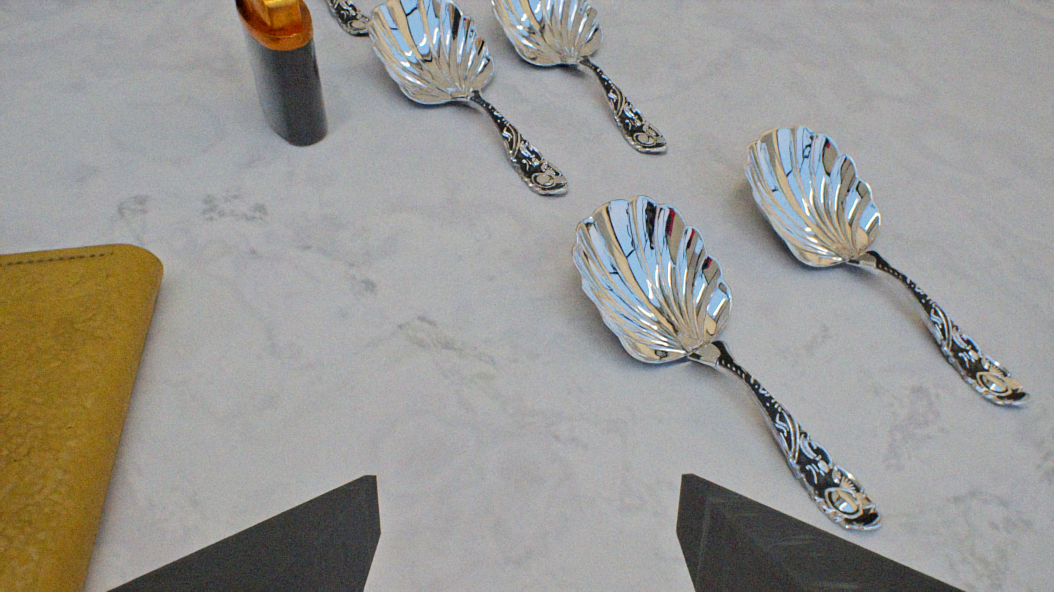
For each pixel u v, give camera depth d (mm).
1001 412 226
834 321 246
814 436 217
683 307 244
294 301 240
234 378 220
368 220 266
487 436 212
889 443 217
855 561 75
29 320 205
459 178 283
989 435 220
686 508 103
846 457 213
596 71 316
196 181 275
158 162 280
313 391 219
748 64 344
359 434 210
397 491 200
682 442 214
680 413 220
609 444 212
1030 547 198
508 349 232
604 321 225
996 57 359
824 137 277
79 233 255
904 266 264
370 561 104
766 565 77
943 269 264
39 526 169
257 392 218
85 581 181
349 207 270
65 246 251
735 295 251
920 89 338
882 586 69
